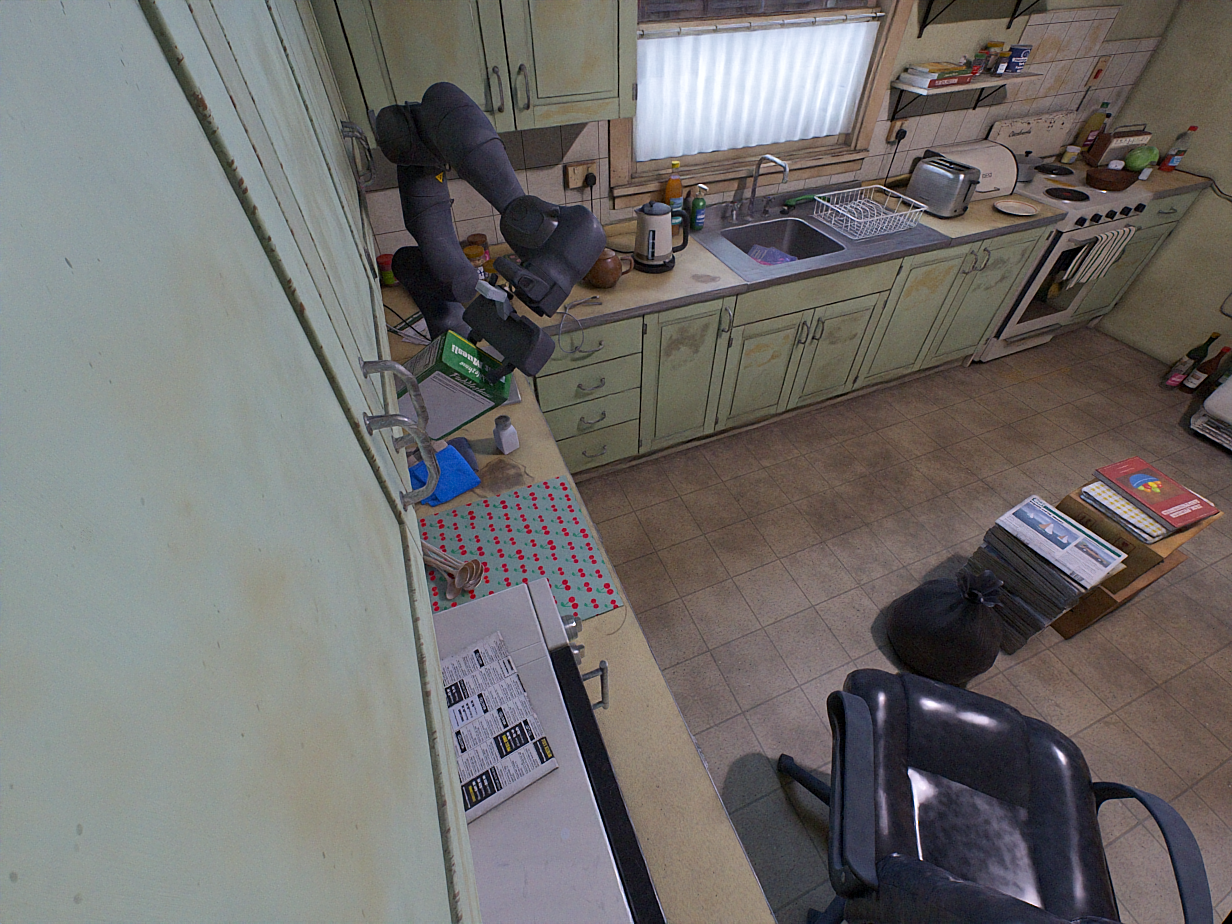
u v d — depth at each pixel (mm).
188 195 193
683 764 834
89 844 82
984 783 1138
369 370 459
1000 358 3123
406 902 207
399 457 538
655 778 820
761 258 2313
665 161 2211
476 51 1431
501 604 743
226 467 161
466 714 633
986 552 1797
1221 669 1810
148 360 136
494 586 1064
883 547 2180
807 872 1432
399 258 1287
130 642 102
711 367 2221
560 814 564
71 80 138
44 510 91
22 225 106
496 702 643
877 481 2440
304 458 239
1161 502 1613
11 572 82
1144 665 1823
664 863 745
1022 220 2354
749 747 1653
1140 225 2729
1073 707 1727
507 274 801
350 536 278
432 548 1072
